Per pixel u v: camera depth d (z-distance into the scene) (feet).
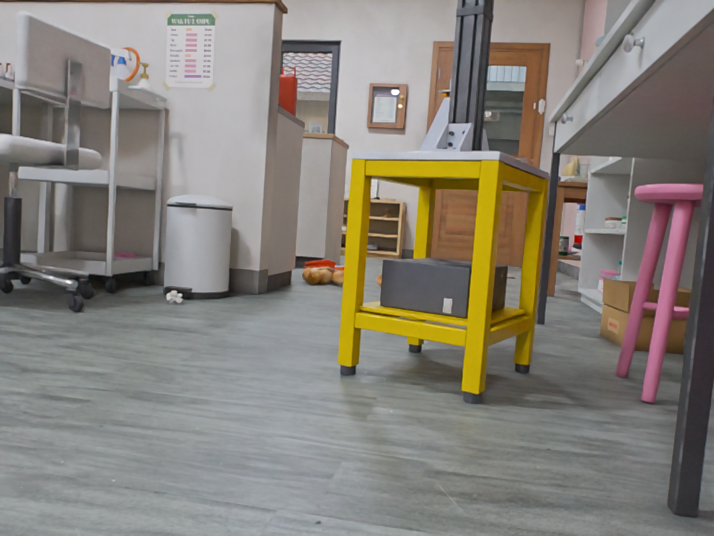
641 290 4.661
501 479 2.658
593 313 8.797
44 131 8.379
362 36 19.480
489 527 2.219
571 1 18.277
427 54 19.147
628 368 4.792
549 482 2.662
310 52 20.114
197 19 8.143
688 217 4.058
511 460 2.888
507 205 19.043
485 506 2.386
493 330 3.892
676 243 4.070
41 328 5.120
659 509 2.468
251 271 8.242
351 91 19.659
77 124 5.918
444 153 3.813
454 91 4.293
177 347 4.767
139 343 4.814
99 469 2.476
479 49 4.188
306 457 2.751
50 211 8.736
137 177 7.800
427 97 19.234
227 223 7.634
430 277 4.098
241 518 2.158
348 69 19.630
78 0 8.403
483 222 3.695
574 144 6.373
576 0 18.250
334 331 5.928
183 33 8.192
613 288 6.435
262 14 7.982
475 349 3.747
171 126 8.315
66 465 2.492
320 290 9.282
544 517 2.328
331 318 6.702
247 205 8.191
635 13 3.607
